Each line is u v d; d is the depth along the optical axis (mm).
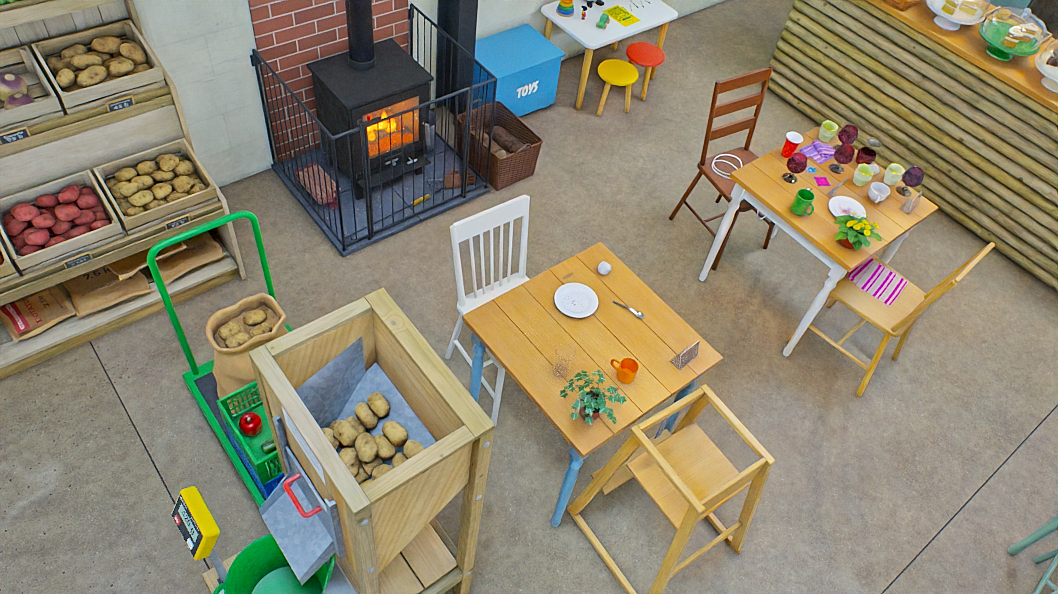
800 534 3245
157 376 3378
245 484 3109
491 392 3312
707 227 4133
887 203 3546
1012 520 3402
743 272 4193
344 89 3717
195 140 3867
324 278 3836
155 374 3383
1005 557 3283
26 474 3033
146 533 2940
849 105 4896
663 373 2784
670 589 3032
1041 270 4385
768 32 5855
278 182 4230
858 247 3226
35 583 2781
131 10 3171
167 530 2956
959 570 3221
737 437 3516
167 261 3519
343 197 4171
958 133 4421
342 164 4059
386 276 3889
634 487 3297
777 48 5167
